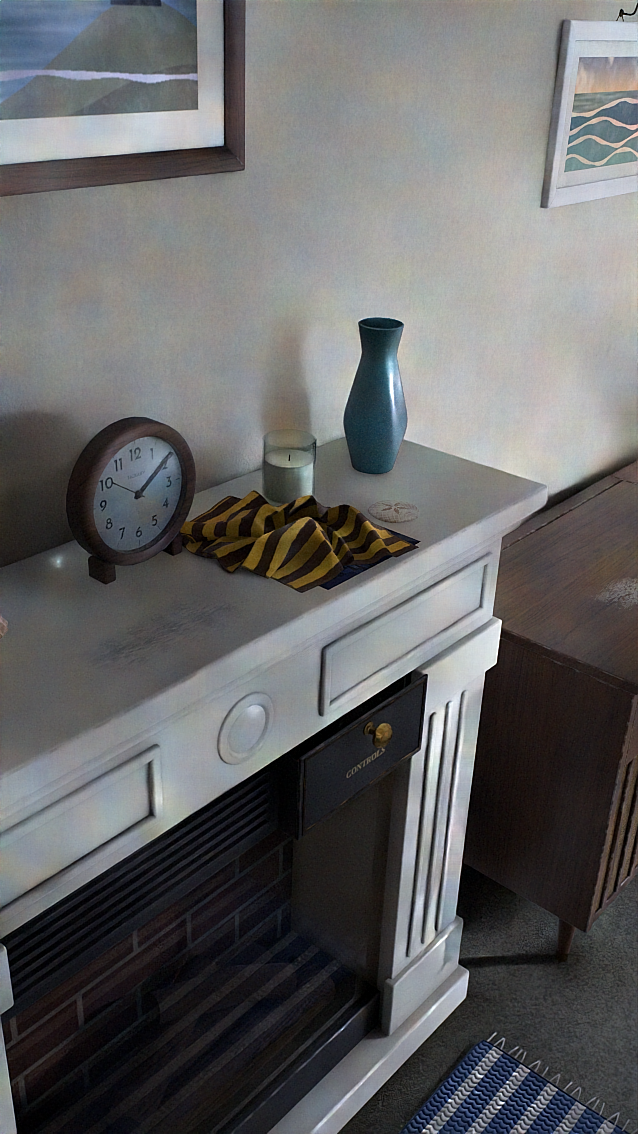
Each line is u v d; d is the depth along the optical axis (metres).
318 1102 1.714
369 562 1.296
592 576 1.987
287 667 1.262
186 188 1.305
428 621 1.484
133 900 1.221
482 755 1.940
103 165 1.189
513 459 2.161
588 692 1.740
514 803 1.926
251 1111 1.608
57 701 1.021
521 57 1.738
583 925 1.912
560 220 1.997
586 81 1.894
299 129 1.416
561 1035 1.927
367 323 1.497
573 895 1.905
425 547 1.342
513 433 2.126
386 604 1.385
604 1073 1.860
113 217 1.238
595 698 1.734
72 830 1.071
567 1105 1.799
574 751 1.798
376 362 1.475
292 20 1.345
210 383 1.444
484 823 1.993
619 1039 1.924
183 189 1.302
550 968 2.062
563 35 1.800
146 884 1.222
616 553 2.076
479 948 2.100
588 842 1.842
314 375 1.603
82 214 1.205
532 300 2.014
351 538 1.347
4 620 1.138
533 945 2.111
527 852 1.945
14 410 1.221
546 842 1.906
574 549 2.085
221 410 1.477
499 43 1.682
